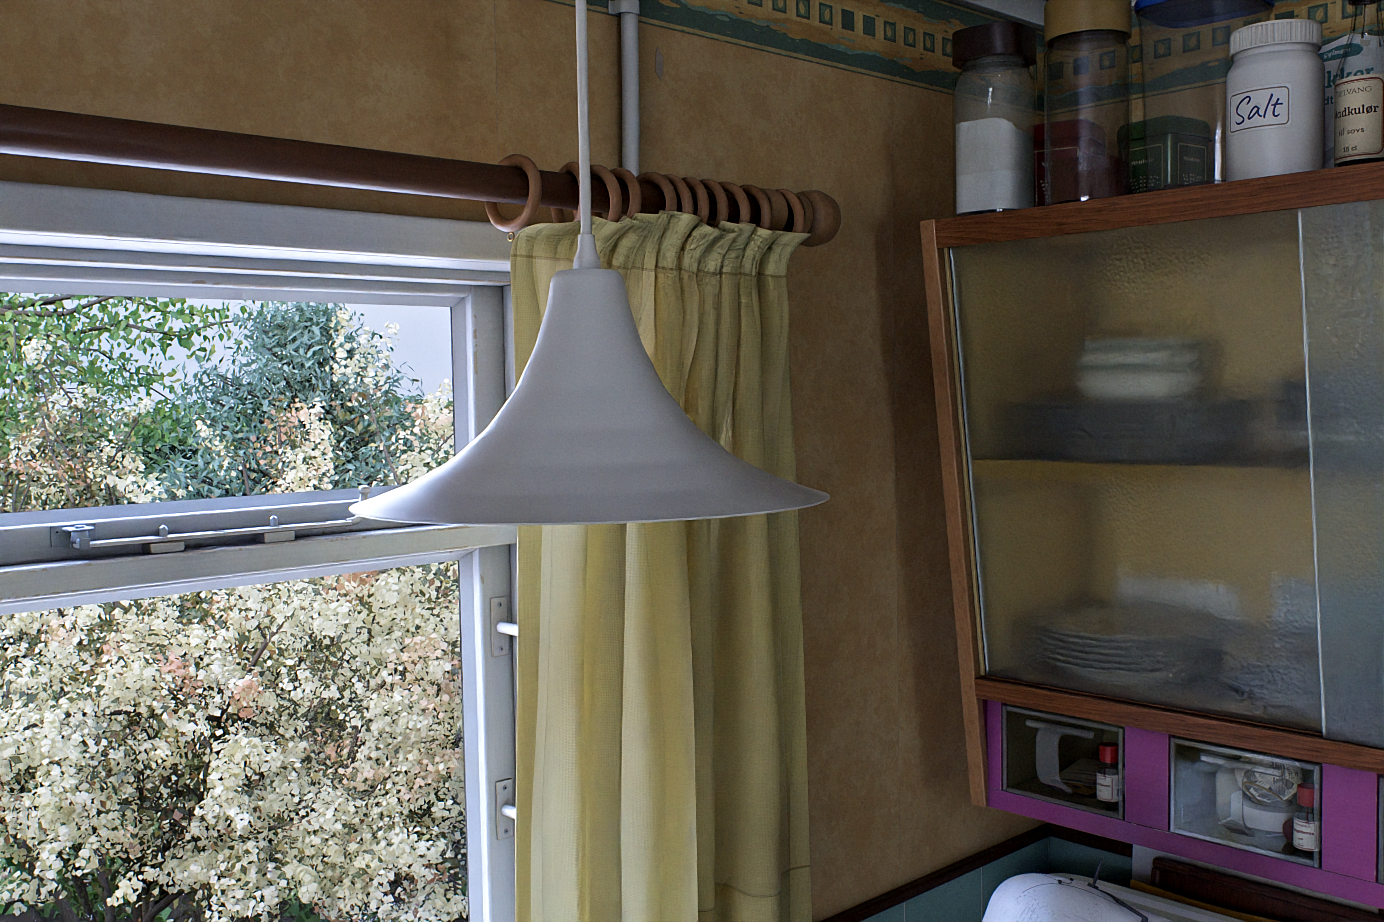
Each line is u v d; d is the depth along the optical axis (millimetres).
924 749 1529
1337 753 1154
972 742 1451
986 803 1455
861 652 1446
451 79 1068
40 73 856
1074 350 1290
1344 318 1090
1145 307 1228
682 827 1115
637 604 1118
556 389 692
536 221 1130
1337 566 1131
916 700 1516
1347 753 1148
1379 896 1157
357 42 1010
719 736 1206
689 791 1114
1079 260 1268
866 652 1452
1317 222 1091
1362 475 1102
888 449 1468
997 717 1443
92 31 877
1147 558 1274
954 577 1427
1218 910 1482
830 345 1396
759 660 1175
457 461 699
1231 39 1156
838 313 1404
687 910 1122
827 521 1401
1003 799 1442
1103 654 1330
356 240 997
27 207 839
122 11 890
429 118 1055
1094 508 1306
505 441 683
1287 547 1171
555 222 1057
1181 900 1512
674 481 652
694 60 1251
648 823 1127
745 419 1163
